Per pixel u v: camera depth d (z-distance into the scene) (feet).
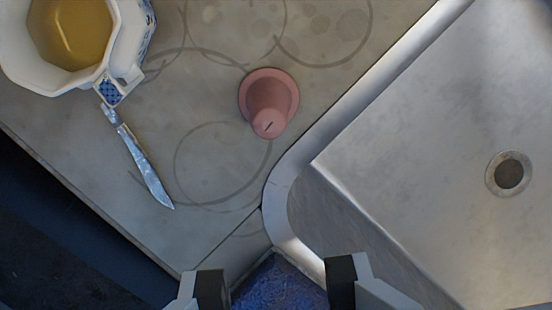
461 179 2.036
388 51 1.231
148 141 1.298
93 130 1.289
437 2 1.198
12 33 0.940
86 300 4.781
